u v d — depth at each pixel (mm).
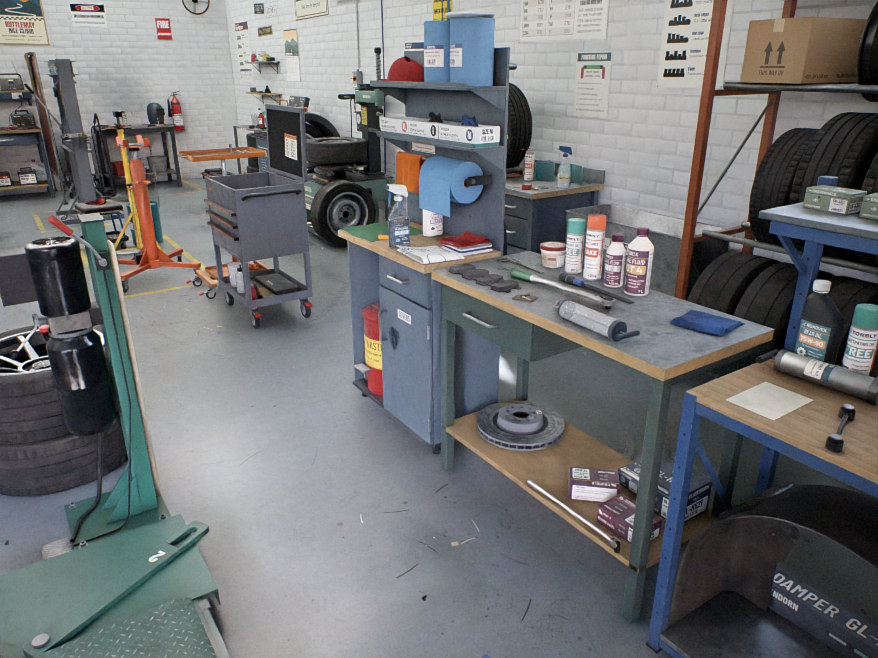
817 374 1698
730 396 1667
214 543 2451
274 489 2763
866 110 3146
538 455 2591
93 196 7499
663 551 1877
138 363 3945
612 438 3127
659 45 3995
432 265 2641
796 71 2829
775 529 1947
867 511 1602
